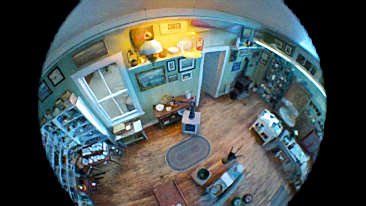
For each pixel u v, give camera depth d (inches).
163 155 107.35
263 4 9.26
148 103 107.64
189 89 123.69
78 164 66.46
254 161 94.76
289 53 91.44
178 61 89.88
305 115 82.06
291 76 102.81
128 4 17.12
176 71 97.65
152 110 117.50
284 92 125.15
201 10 60.42
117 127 98.15
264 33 113.18
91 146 75.29
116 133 96.24
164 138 121.40
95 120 79.34
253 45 109.55
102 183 76.90
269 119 98.58
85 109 66.59
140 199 72.79
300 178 44.66
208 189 68.87
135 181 85.63
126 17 44.77
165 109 111.54
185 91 122.75
